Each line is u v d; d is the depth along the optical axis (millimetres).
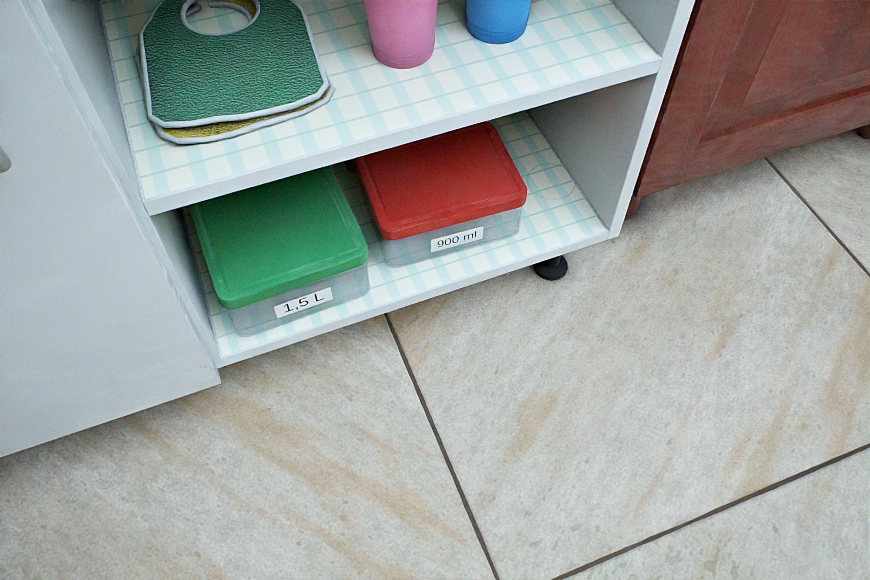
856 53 833
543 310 932
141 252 573
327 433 840
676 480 808
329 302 801
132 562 761
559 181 898
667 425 844
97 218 530
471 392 868
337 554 765
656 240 994
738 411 854
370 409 856
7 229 508
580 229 856
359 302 801
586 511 789
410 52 629
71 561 762
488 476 811
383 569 757
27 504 795
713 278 958
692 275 961
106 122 514
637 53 656
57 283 565
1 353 603
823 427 842
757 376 879
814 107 891
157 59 631
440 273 822
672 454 825
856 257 977
